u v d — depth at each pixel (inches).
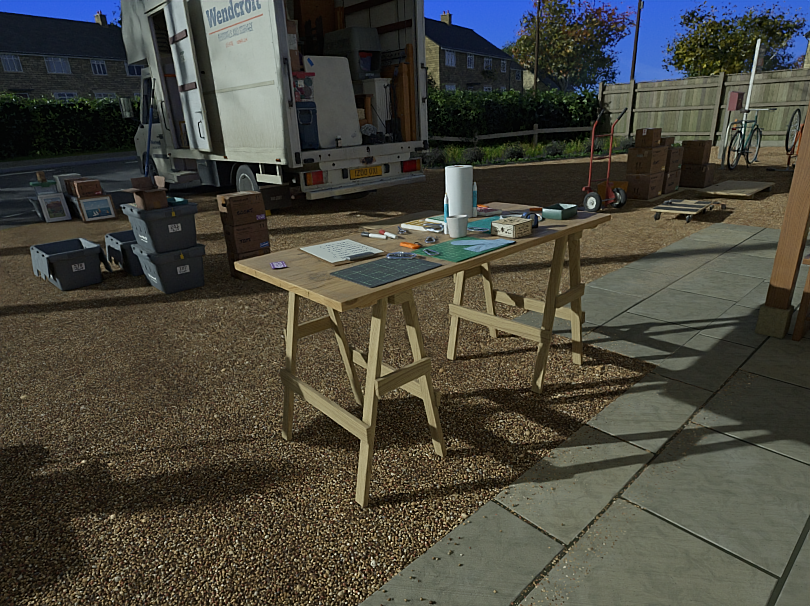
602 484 68.69
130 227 267.14
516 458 75.13
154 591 56.29
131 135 695.66
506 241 73.78
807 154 95.91
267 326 128.56
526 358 104.64
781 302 105.58
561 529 61.70
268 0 209.34
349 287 58.22
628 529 61.25
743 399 86.44
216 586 56.82
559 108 629.64
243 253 163.61
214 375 104.79
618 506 64.82
